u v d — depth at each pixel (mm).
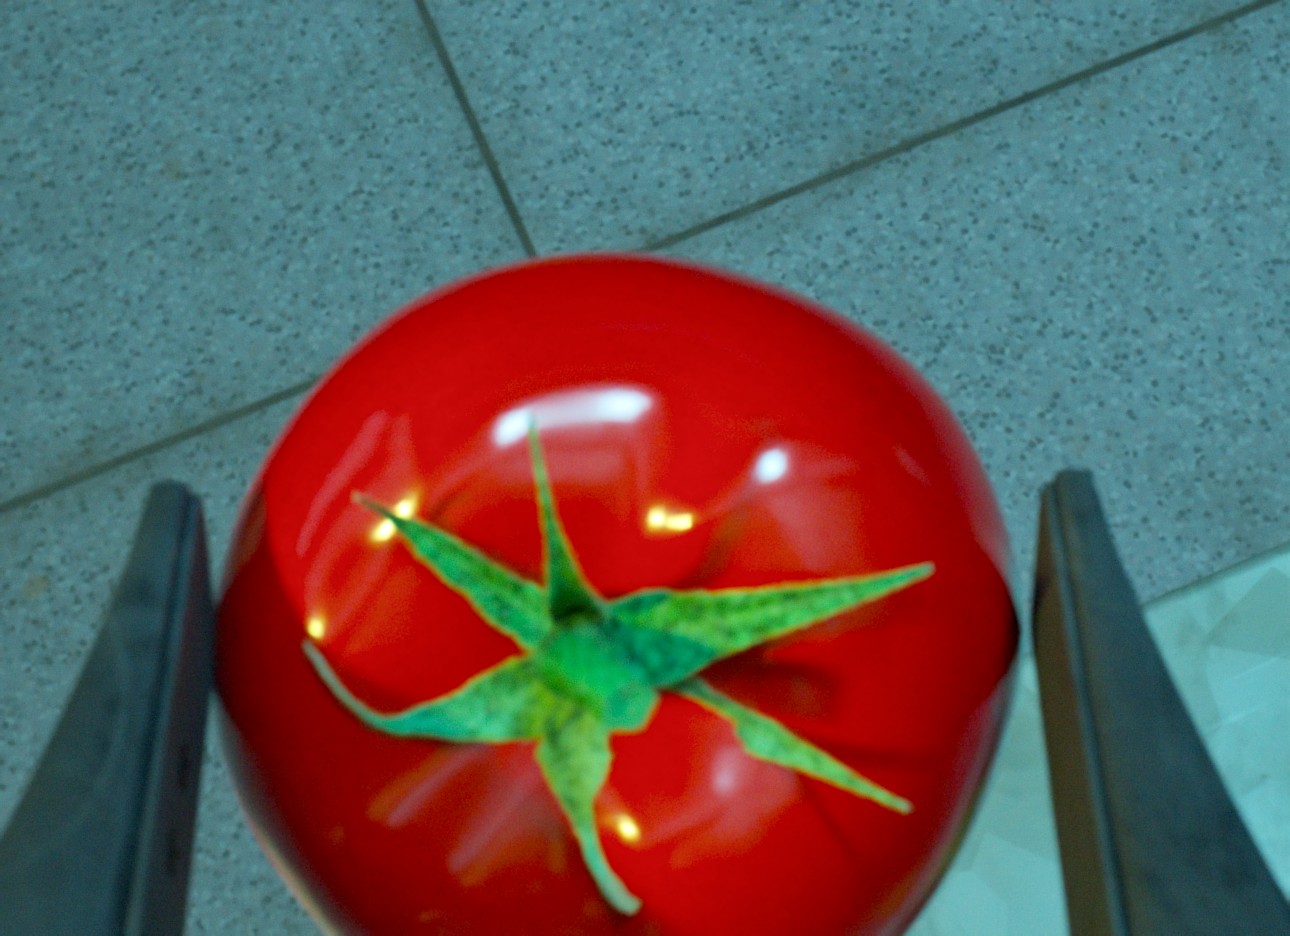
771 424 319
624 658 308
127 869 283
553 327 323
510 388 318
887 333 1645
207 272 1671
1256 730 661
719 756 316
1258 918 280
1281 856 650
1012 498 1605
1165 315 1645
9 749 1565
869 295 1655
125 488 1621
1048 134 1691
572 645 307
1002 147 1689
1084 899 296
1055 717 315
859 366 327
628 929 316
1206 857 286
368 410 321
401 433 318
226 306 1663
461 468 315
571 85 1712
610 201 1682
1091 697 302
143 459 1628
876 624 318
